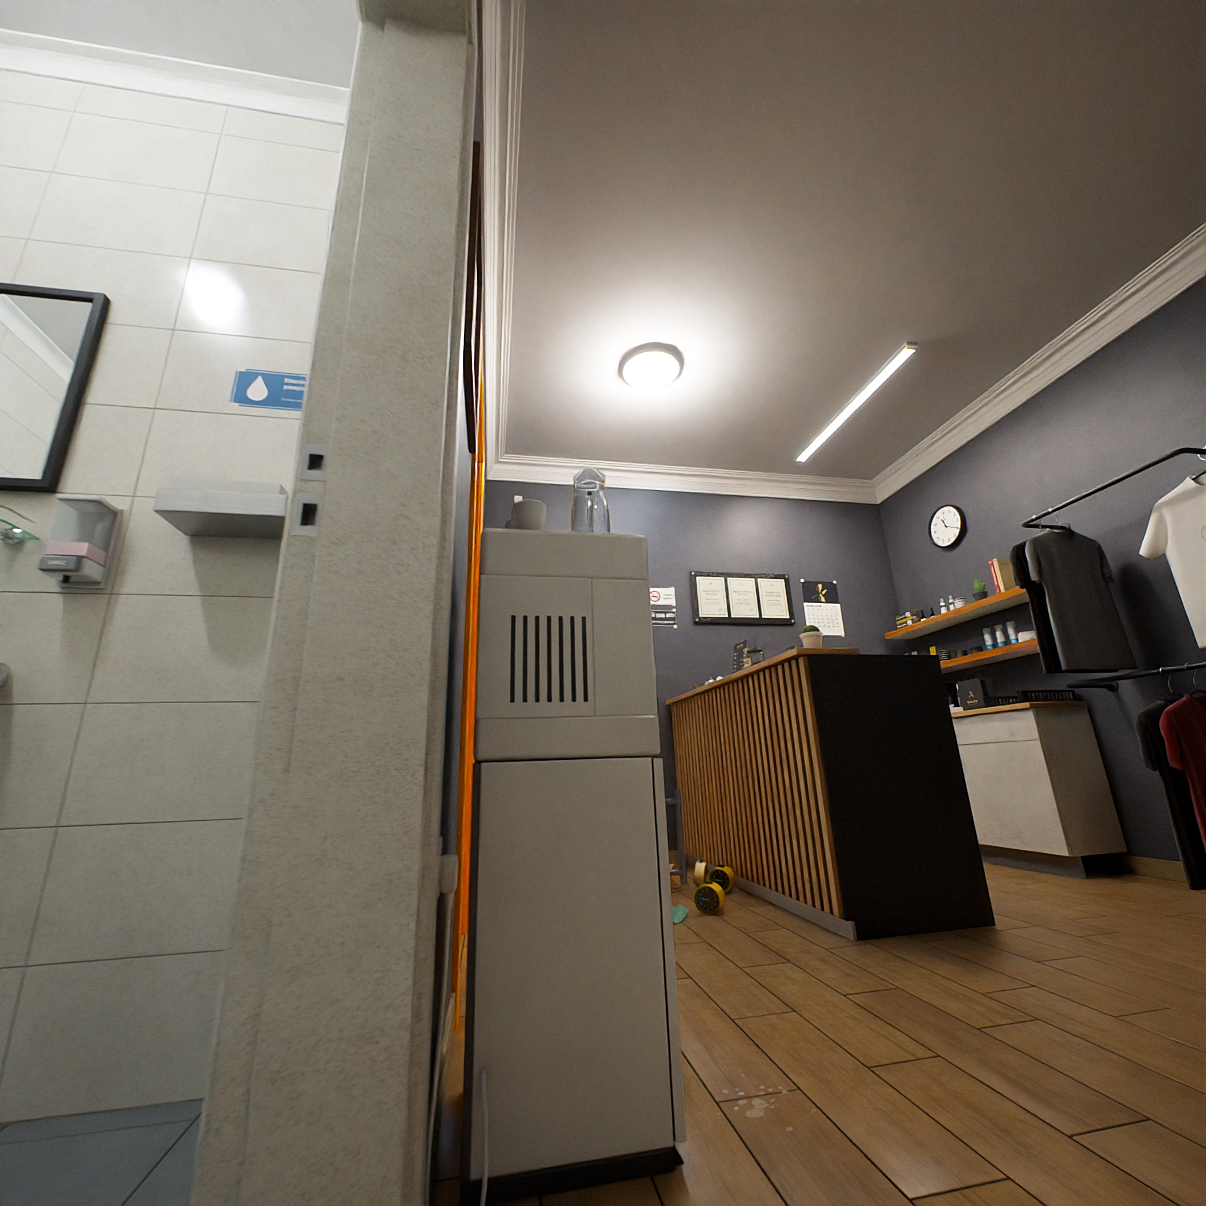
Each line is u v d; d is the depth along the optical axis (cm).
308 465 81.5
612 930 91.1
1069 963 158.8
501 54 170.6
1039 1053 111.9
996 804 303.2
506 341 289.1
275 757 69.5
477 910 88.4
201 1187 57.3
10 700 119.7
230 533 135.6
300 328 159.3
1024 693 289.7
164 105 173.5
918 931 191.3
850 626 419.6
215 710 126.6
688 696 332.1
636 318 278.3
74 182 159.5
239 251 163.0
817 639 223.0
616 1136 83.0
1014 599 321.8
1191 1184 76.3
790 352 305.2
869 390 334.7
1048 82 185.3
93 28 163.2
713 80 182.0
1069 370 305.7
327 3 160.2
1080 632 262.6
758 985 152.4
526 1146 80.6
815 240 239.8
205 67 172.7
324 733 69.6
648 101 187.2
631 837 96.0
